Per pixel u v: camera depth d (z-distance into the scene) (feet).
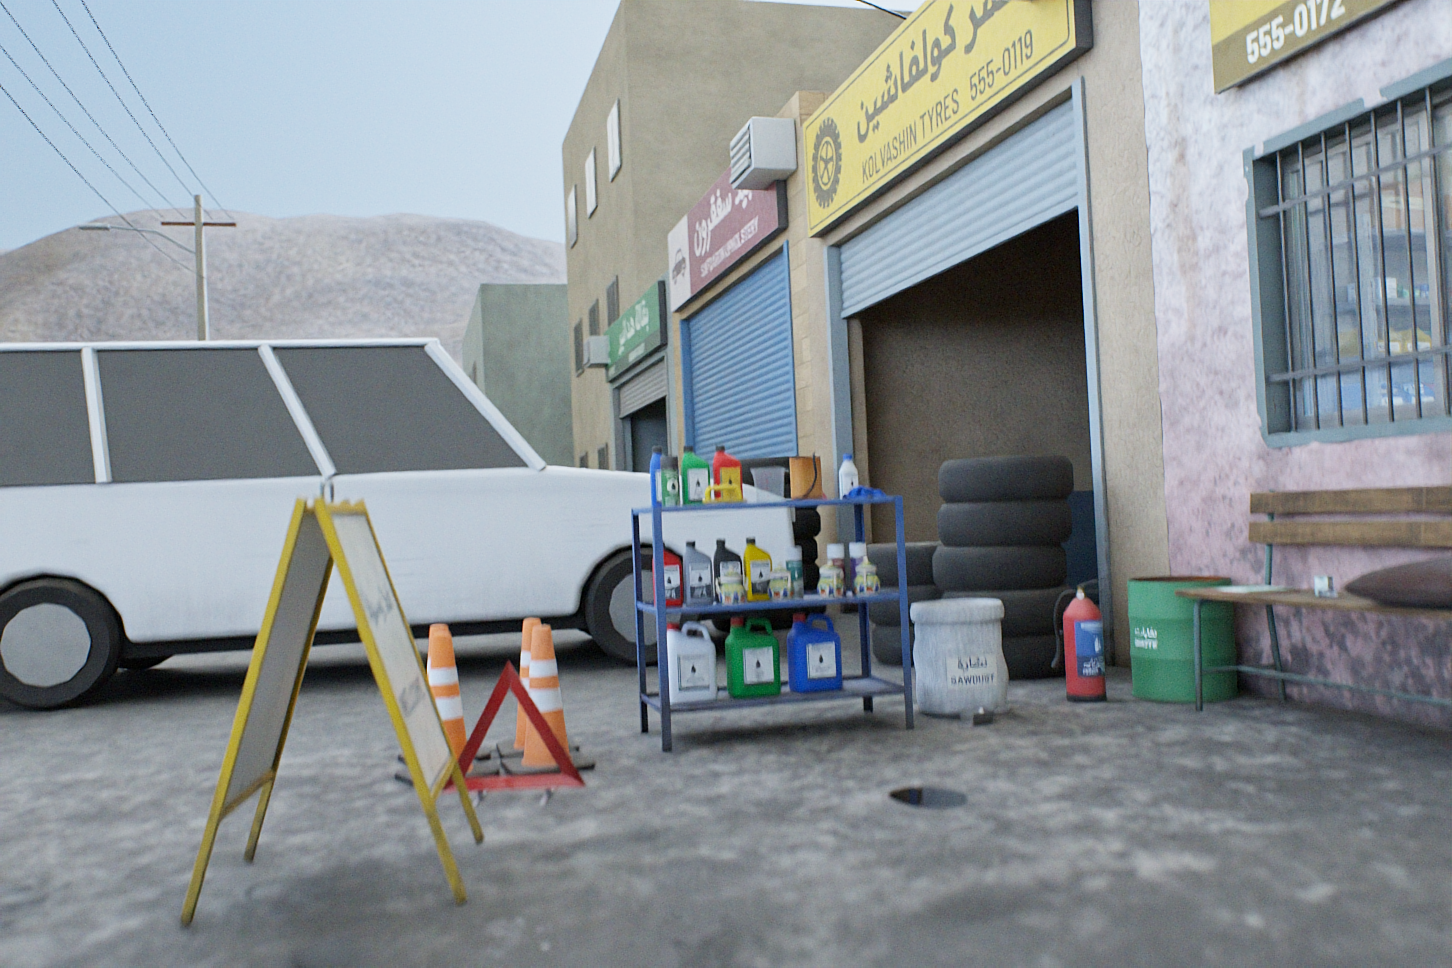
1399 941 6.965
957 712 14.835
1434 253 13.127
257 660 8.347
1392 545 13.394
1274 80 14.897
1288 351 14.911
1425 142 13.186
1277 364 15.297
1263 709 14.463
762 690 14.466
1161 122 17.096
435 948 7.586
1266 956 6.825
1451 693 12.719
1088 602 15.636
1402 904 7.576
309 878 9.248
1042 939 7.260
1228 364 15.927
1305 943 6.996
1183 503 16.948
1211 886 8.090
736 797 11.239
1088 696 15.478
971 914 7.758
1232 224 15.699
